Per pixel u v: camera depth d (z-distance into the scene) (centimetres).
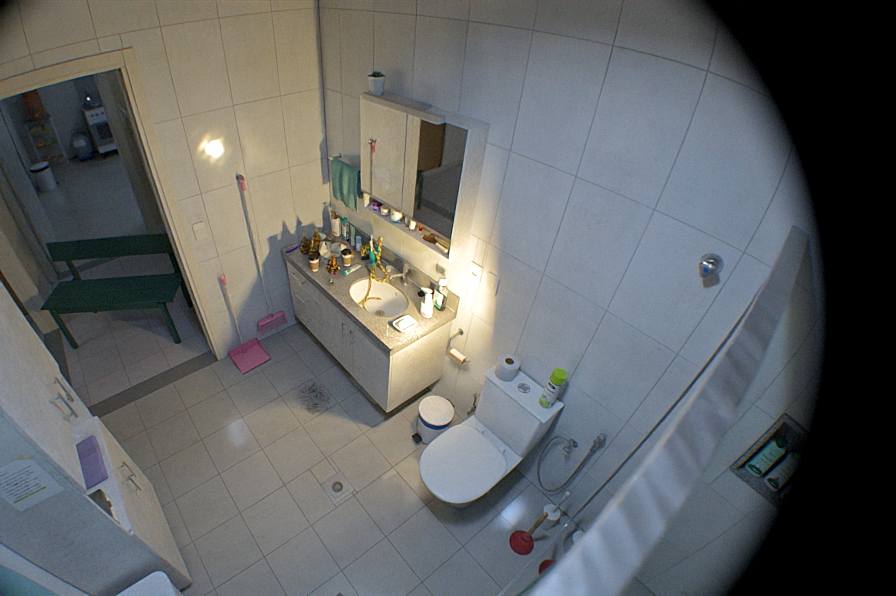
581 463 192.9
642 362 150.0
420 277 243.0
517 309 193.7
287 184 269.1
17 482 100.9
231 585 199.6
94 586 146.7
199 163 226.7
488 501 231.7
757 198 97.7
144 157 214.2
